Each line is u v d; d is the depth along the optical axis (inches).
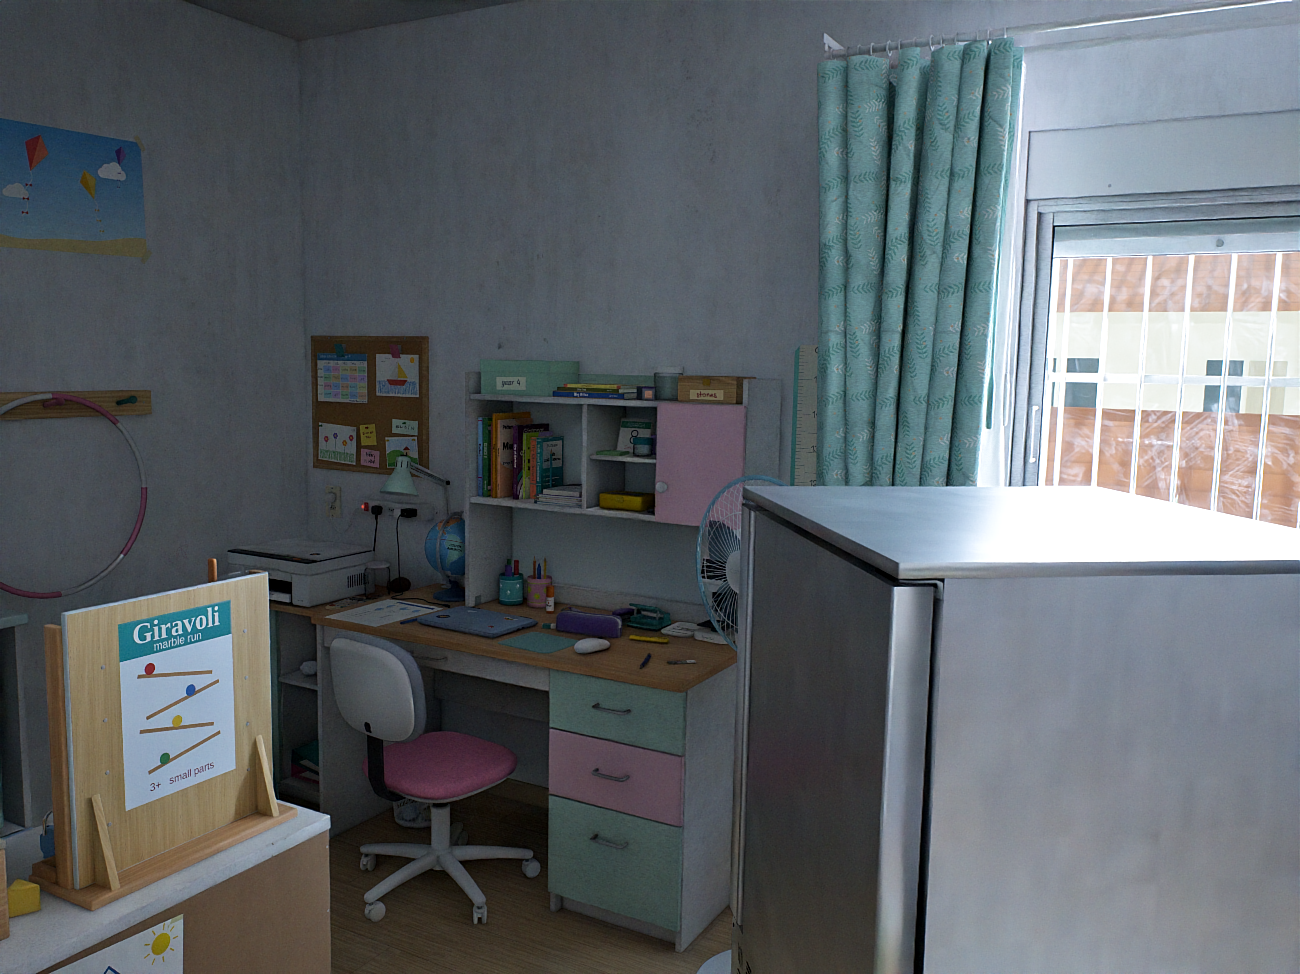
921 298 99.34
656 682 108.04
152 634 60.51
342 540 161.42
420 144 146.96
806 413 123.10
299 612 141.97
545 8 135.13
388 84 148.71
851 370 103.12
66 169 127.26
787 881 65.94
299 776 148.47
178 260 141.49
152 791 61.29
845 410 104.78
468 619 127.59
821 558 59.45
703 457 118.03
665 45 127.48
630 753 111.34
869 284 102.11
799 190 121.06
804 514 63.82
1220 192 102.08
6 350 122.91
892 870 50.91
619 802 112.61
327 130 155.05
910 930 51.44
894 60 114.50
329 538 162.72
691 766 110.21
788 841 65.74
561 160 136.11
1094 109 105.45
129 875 59.55
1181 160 102.81
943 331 98.68
